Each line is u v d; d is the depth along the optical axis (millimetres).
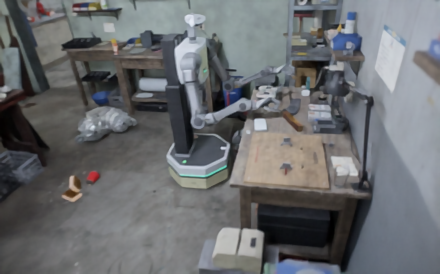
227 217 2266
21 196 2565
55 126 3633
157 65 3366
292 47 2786
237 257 1426
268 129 1834
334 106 2038
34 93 4586
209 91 3413
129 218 2298
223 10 3446
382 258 1161
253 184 1408
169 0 3495
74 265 1959
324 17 3152
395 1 1178
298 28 3402
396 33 1149
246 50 3649
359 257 1469
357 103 1689
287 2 3278
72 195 2492
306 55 2561
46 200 2508
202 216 2285
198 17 2020
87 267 1943
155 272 1893
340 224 1490
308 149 1602
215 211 2324
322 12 3170
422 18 937
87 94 4451
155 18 3640
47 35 5360
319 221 1594
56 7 6203
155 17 3633
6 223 2303
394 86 1142
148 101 3704
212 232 2149
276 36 3495
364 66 1582
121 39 3867
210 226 2198
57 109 4049
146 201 2451
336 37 1752
